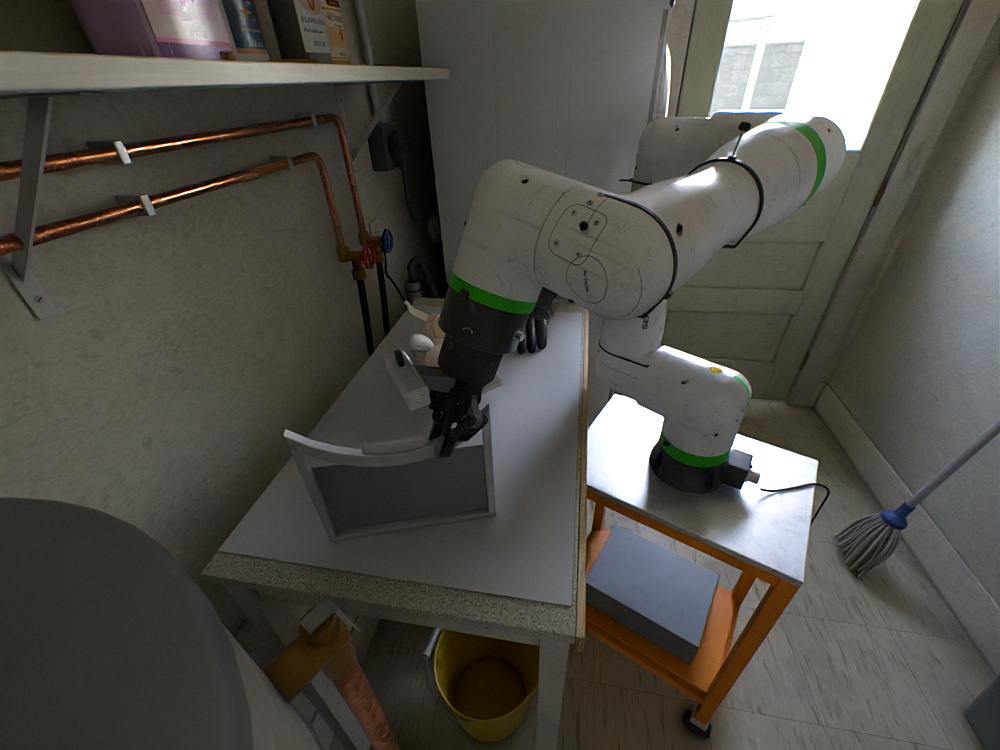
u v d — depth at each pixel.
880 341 1.833
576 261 0.371
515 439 0.835
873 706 1.206
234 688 0.169
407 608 0.578
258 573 0.628
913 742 1.140
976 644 1.313
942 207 1.571
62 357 0.508
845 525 1.677
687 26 1.495
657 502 0.865
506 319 0.466
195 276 0.675
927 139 1.555
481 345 0.474
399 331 1.219
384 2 1.215
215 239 0.708
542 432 0.849
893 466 1.712
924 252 1.637
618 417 1.083
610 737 1.172
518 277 0.443
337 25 0.852
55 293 0.496
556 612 0.565
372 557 0.639
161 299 0.623
